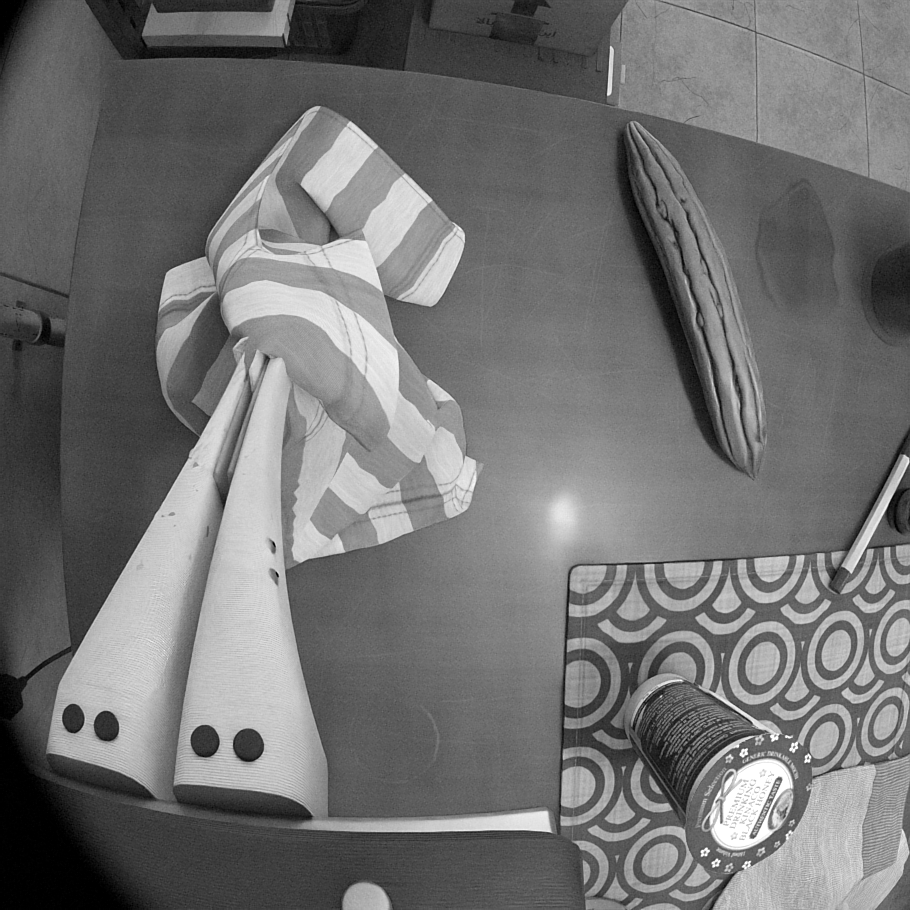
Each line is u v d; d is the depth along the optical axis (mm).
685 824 257
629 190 374
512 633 349
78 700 65
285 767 70
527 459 354
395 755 327
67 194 538
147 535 94
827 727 412
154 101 289
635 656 368
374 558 327
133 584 84
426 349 338
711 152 391
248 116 308
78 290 276
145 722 69
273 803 67
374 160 308
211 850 53
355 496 308
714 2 1203
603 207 369
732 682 387
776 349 403
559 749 356
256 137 310
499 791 344
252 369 134
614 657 364
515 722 348
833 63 1293
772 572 397
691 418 384
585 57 662
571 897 62
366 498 310
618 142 373
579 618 358
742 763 266
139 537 286
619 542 369
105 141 280
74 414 275
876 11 1346
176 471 295
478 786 340
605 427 367
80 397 276
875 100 1327
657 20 1163
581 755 357
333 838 59
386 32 1008
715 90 1197
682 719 313
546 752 353
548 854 64
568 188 363
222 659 79
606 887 360
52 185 497
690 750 287
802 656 404
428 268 326
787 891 382
